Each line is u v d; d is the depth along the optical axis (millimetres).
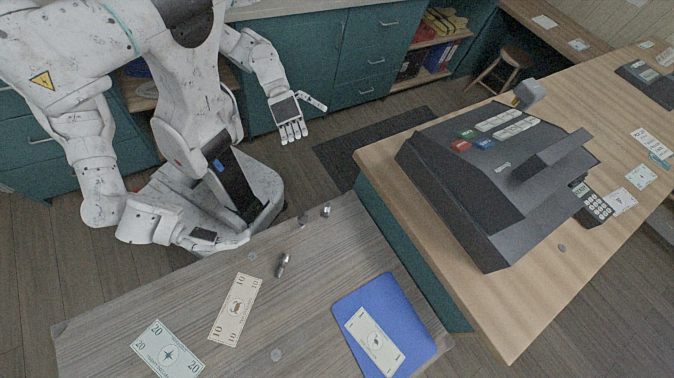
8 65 365
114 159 660
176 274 667
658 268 1970
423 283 801
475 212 643
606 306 1735
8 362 1105
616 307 1745
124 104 1233
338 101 1962
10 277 1247
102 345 574
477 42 2359
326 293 709
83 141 608
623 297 1792
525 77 2529
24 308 1200
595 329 1642
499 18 2231
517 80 2596
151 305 626
